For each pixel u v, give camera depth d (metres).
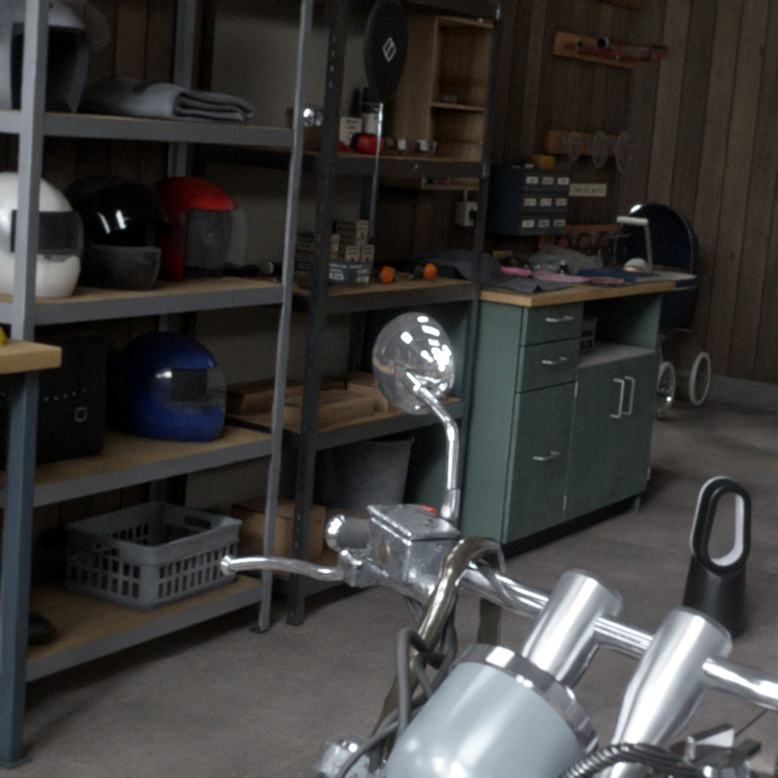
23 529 3.370
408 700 1.107
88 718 3.746
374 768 1.114
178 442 4.202
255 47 4.717
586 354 5.856
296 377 5.161
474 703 1.033
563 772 1.022
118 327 4.411
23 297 3.481
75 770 3.451
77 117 3.537
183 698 3.922
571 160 6.459
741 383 8.961
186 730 3.723
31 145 3.428
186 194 4.158
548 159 6.176
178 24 4.407
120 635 3.940
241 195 4.770
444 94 5.629
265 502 4.770
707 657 1.147
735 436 8.081
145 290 3.924
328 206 4.359
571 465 5.604
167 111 3.882
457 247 5.937
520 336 5.163
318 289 4.393
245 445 4.261
